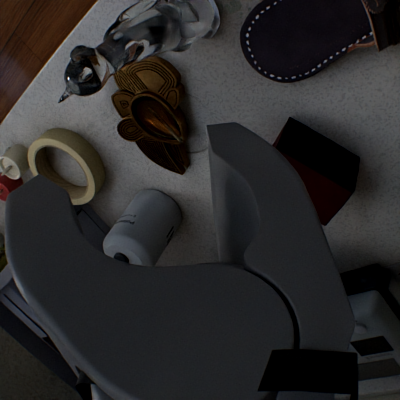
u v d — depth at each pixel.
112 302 0.115
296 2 0.328
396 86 0.354
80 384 0.116
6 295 0.496
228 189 0.165
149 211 0.503
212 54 0.398
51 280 0.121
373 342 0.454
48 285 0.120
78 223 0.155
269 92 0.402
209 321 0.110
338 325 0.106
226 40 0.384
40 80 0.489
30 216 0.147
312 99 0.390
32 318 0.507
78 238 0.133
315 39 0.341
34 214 0.147
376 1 0.243
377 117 0.377
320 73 0.372
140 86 0.434
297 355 0.100
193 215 0.536
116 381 0.100
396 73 0.347
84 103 0.487
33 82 0.495
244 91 0.410
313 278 0.116
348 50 0.338
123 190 0.553
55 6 1.428
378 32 0.263
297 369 0.097
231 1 0.360
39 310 0.115
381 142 0.391
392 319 0.453
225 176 0.162
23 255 0.131
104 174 0.544
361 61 0.352
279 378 0.097
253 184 0.144
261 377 0.098
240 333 0.107
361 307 0.444
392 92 0.358
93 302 0.115
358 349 0.471
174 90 0.422
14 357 0.675
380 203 0.431
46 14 1.460
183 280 0.119
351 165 0.395
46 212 0.146
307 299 0.112
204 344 0.105
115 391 0.099
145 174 0.522
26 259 0.129
